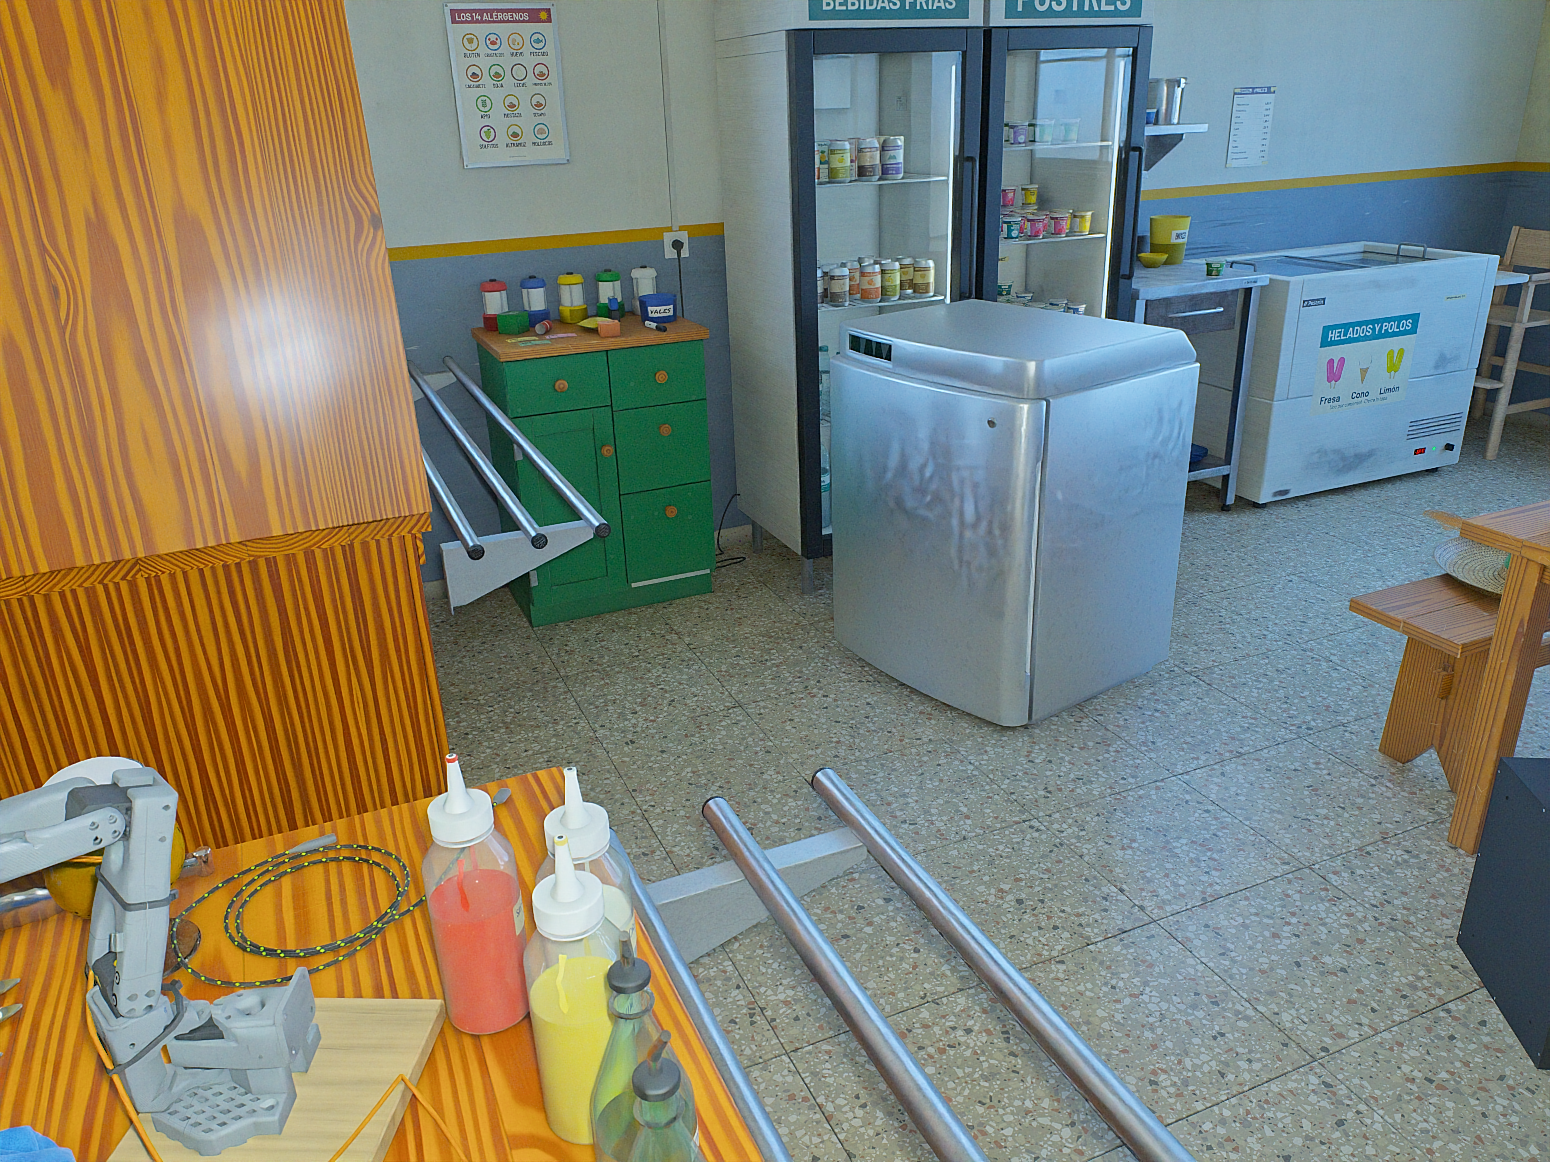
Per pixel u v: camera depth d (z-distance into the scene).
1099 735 2.982
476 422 3.816
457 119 3.481
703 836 2.633
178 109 1.715
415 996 0.902
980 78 3.417
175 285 1.753
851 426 3.127
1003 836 2.593
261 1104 0.766
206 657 1.951
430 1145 0.772
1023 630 2.860
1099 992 2.135
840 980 1.018
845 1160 1.816
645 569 3.744
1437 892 2.363
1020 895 2.400
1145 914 2.331
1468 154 5.170
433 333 3.666
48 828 0.659
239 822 2.072
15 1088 0.830
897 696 3.214
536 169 3.622
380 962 0.940
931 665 3.089
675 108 3.727
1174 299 4.051
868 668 3.377
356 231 1.836
